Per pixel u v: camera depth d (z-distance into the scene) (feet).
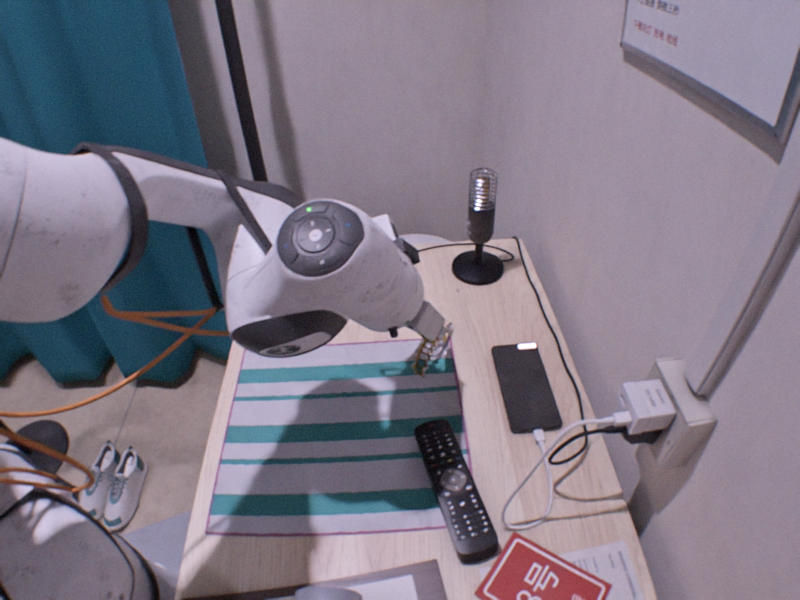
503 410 2.135
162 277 4.884
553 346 2.410
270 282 1.287
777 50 0.874
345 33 3.857
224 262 1.445
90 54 3.247
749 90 1.002
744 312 1.105
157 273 4.795
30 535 1.074
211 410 5.212
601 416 2.207
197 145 3.648
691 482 1.418
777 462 1.011
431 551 1.663
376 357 2.433
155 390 5.464
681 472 1.485
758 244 1.018
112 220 0.904
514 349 2.374
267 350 1.420
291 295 1.282
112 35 3.180
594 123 2.044
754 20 0.925
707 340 1.264
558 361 2.330
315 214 1.243
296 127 4.419
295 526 1.763
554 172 2.660
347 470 1.950
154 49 3.404
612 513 1.700
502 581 1.541
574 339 2.549
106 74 3.357
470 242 3.160
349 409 2.194
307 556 1.670
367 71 4.092
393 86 4.193
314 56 3.979
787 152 0.879
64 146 3.338
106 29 3.129
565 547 1.621
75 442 4.883
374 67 4.070
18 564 1.013
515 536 1.668
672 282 1.537
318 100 4.253
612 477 1.820
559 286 2.748
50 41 2.909
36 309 0.811
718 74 1.112
